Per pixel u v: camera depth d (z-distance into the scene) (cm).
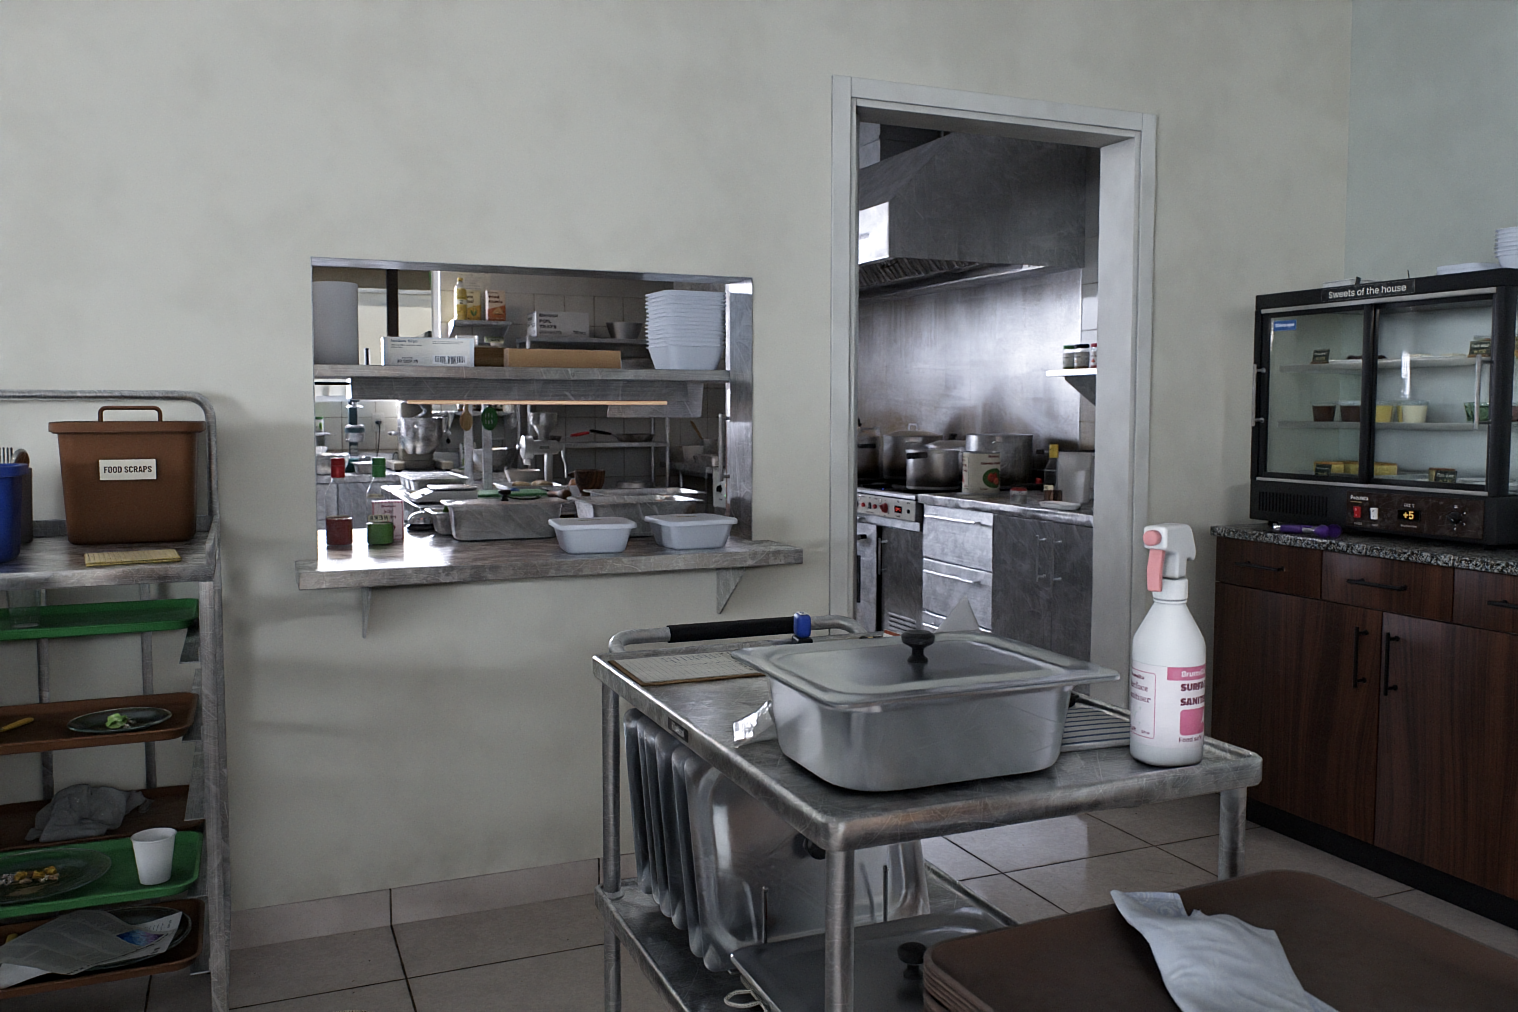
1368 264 394.0
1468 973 95.0
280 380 275.5
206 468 270.5
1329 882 109.5
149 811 256.4
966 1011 88.6
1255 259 387.3
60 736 211.9
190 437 244.3
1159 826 362.5
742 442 327.7
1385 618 313.1
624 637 179.8
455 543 315.2
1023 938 99.3
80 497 237.0
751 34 315.1
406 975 266.2
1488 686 287.3
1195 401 381.2
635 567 288.6
